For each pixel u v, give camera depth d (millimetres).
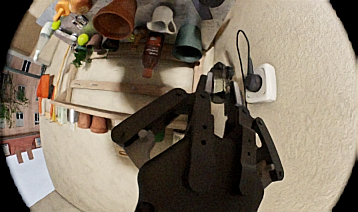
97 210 439
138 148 53
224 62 397
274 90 145
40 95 360
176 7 246
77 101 469
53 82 439
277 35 120
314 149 53
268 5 109
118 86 464
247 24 215
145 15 282
